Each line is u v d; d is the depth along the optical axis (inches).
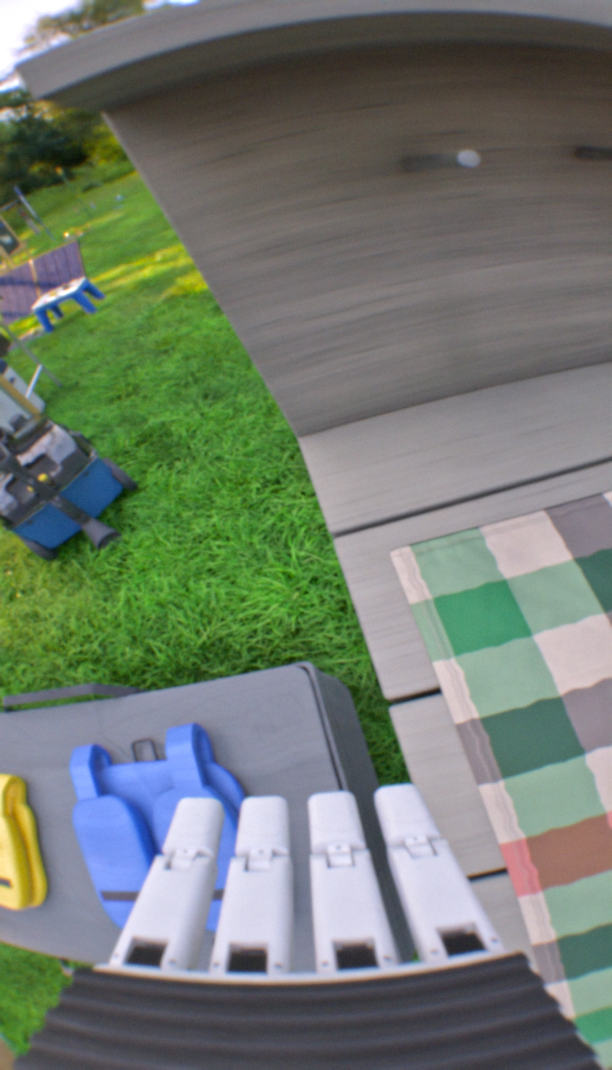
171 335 86.05
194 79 4.00
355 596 10.59
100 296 113.40
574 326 11.10
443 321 10.61
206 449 62.37
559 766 7.37
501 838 6.83
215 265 8.30
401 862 3.63
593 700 7.89
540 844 6.53
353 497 12.07
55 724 33.05
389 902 22.29
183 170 6.10
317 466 12.94
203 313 87.31
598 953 4.47
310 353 10.98
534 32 2.28
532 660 8.72
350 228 7.96
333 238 8.15
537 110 5.13
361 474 12.41
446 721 8.55
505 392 12.82
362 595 10.56
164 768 27.99
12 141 537.32
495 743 8.00
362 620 10.24
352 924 2.66
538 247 8.67
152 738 30.73
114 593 53.84
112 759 30.36
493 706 8.43
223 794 26.07
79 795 26.41
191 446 63.62
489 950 2.06
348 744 31.93
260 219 7.47
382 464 12.43
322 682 32.62
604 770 7.03
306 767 27.31
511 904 5.89
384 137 5.94
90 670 48.48
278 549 51.46
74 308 119.29
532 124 5.50
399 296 9.78
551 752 7.58
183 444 64.66
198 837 4.27
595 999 3.58
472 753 8.01
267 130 5.57
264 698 30.70
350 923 2.67
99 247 167.64
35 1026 18.46
